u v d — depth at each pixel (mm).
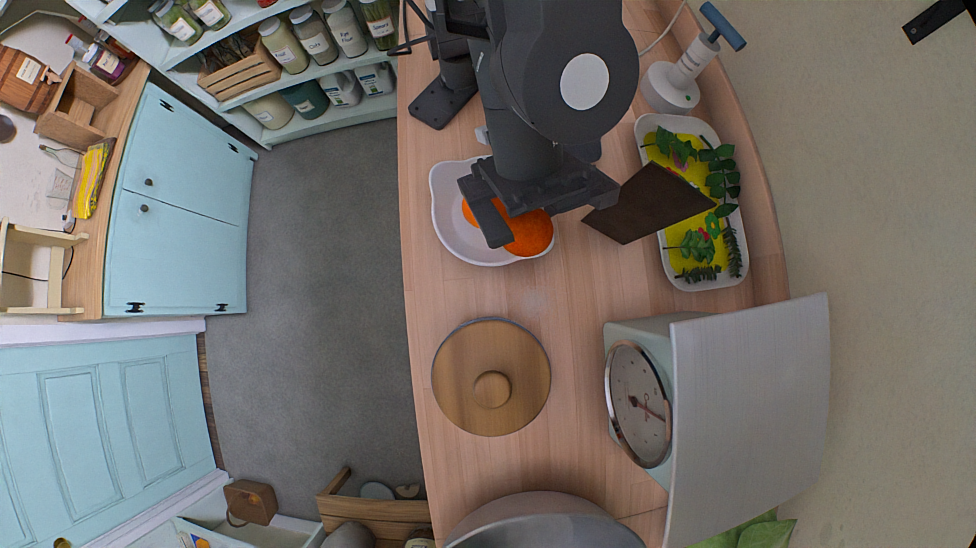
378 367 1229
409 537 842
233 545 715
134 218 651
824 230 224
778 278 295
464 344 273
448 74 348
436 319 362
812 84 191
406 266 370
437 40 263
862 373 171
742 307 344
